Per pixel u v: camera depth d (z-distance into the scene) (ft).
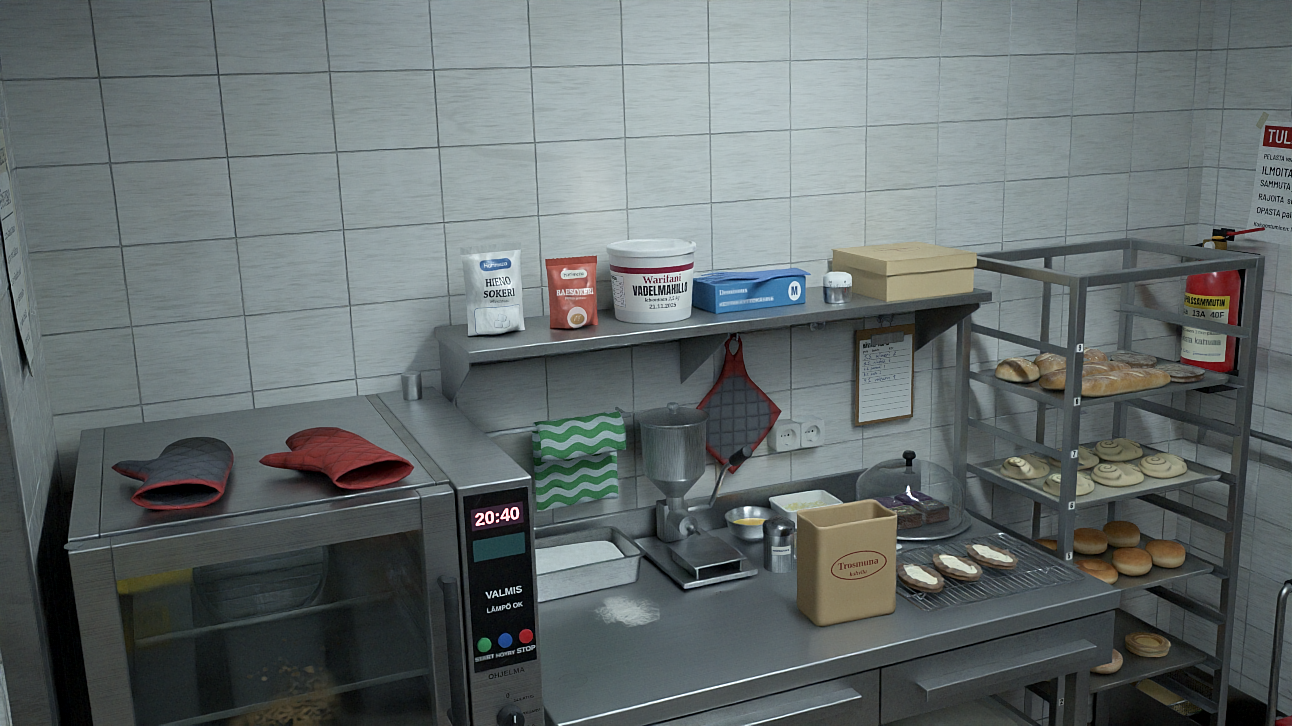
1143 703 10.546
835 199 9.065
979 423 9.317
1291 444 9.623
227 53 7.215
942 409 9.850
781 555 8.238
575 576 7.961
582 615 7.706
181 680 6.387
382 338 7.918
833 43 8.800
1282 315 9.884
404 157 7.745
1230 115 10.126
